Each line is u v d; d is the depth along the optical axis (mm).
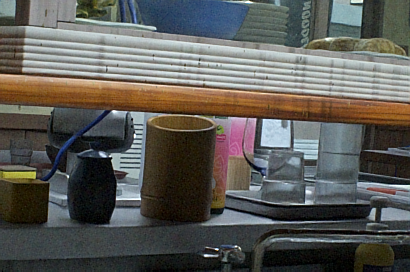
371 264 1446
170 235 1311
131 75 891
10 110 2975
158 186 1354
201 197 1360
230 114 904
